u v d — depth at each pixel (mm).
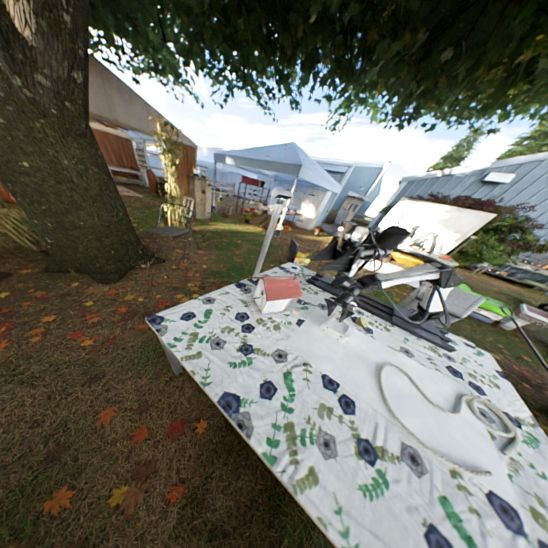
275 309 643
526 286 5345
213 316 580
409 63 1327
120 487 596
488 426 441
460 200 3248
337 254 474
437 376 553
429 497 302
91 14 1755
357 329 683
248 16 1256
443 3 1031
